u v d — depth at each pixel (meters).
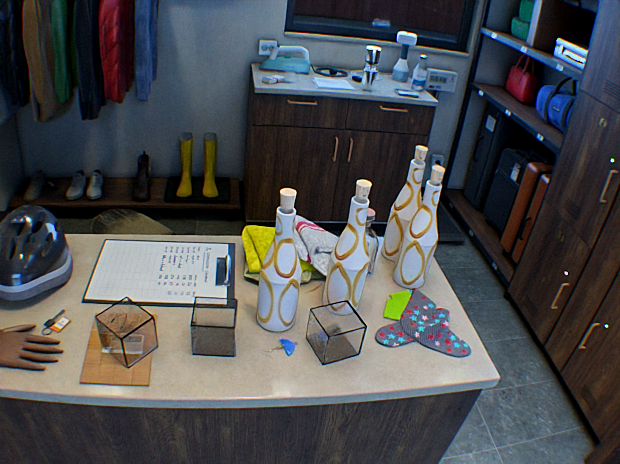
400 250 1.058
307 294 1.023
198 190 2.940
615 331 1.651
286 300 0.877
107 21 1.978
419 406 0.923
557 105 2.279
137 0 1.942
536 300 2.223
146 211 2.909
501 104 2.584
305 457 0.973
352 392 0.813
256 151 2.518
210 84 2.764
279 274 0.846
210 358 0.842
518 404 1.927
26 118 2.653
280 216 0.803
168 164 3.009
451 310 1.026
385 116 2.511
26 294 0.843
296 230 1.090
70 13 2.151
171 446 0.887
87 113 2.234
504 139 2.892
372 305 1.015
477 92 2.849
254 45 2.673
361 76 2.684
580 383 1.834
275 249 0.836
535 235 2.252
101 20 1.956
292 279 0.857
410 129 2.574
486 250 2.783
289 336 0.913
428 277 1.119
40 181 2.751
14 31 1.906
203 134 2.935
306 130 2.493
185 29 2.552
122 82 2.232
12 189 2.661
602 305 1.743
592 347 1.783
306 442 0.936
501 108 2.586
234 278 1.035
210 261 1.072
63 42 1.983
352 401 0.825
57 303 0.896
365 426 0.934
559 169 2.054
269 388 0.801
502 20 2.760
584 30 2.234
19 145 2.732
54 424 0.811
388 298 1.040
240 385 0.799
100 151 2.877
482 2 2.681
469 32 2.841
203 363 0.829
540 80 2.972
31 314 0.857
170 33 2.550
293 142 2.521
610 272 1.708
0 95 2.115
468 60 2.897
